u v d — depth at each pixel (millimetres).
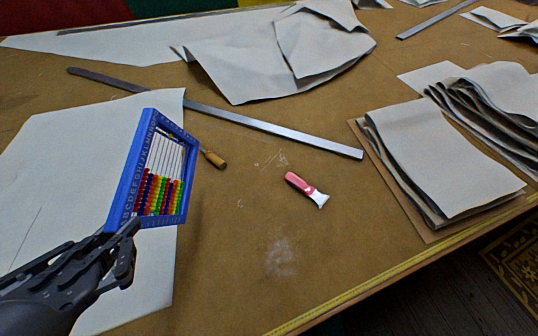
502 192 562
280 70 992
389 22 1548
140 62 1159
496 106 742
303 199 628
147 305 463
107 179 672
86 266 204
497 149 753
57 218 588
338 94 970
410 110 770
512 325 1011
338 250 537
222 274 502
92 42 1322
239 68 956
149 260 521
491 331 996
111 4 2123
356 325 1010
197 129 821
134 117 864
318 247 541
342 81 1040
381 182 667
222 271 506
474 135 801
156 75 1075
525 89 802
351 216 595
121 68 1119
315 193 626
